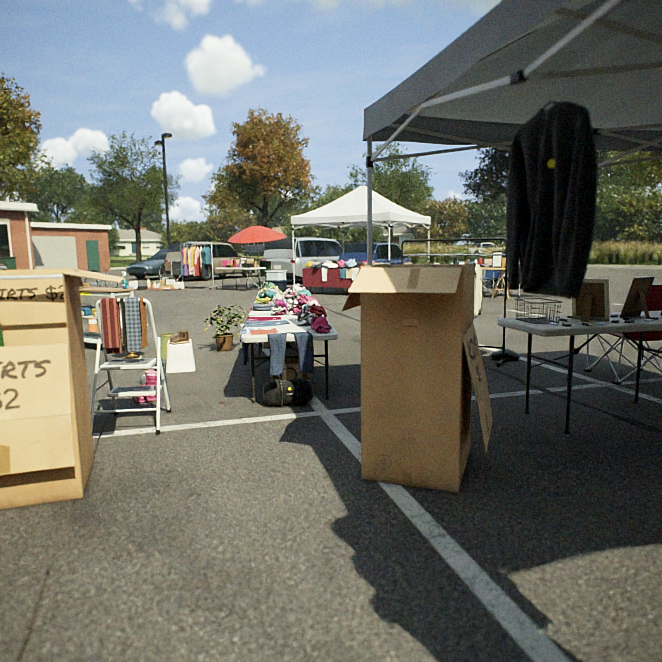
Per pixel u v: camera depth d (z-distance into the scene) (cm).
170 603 192.1
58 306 306.7
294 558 219.3
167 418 406.7
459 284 260.2
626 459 316.7
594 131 402.8
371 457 289.7
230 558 219.9
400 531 239.3
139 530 243.0
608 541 228.7
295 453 333.1
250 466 313.9
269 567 213.3
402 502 266.7
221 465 315.9
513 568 210.4
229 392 479.5
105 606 190.9
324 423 390.2
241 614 185.8
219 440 357.8
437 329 267.1
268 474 302.3
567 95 360.4
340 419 398.9
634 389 471.5
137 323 375.5
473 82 339.0
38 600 194.6
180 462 321.2
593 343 699.0
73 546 230.4
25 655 167.9
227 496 275.7
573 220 184.6
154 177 4561.7
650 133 419.9
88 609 189.4
